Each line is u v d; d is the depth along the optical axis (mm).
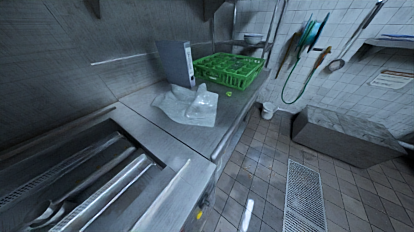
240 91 678
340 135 1039
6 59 309
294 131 1403
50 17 341
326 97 1318
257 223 811
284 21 1141
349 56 1040
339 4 910
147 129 429
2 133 343
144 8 575
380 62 965
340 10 924
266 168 1121
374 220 831
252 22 1289
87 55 468
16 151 341
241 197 932
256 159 1194
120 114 497
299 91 1437
